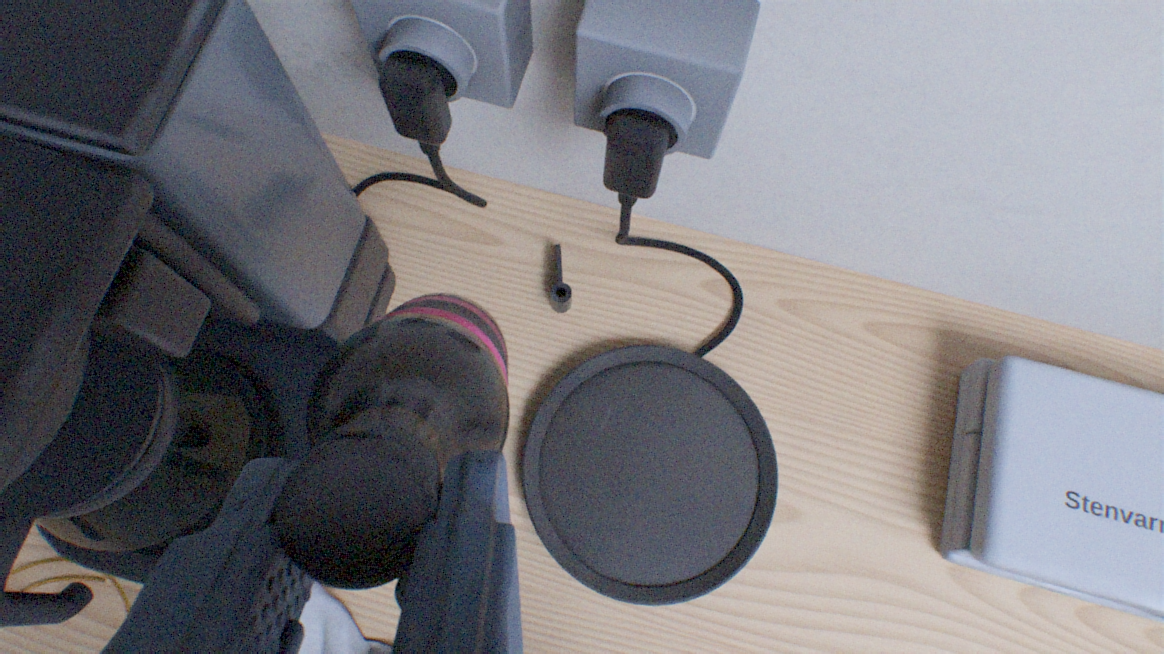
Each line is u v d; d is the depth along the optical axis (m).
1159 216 0.457
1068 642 0.537
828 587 0.544
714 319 0.605
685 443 0.557
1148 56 0.353
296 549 0.133
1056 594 0.547
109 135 0.267
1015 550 0.483
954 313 0.612
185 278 0.335
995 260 0.551
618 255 0.620
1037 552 0.483
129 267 0.295
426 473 0.138
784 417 0.581
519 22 0.413
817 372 0.593
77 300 0.263
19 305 0.259
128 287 0.293
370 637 0.525
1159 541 0.488
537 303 0.605
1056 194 0.463
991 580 0.548
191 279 0.337
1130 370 0.601
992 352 0.602
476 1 0.376
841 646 0.532
